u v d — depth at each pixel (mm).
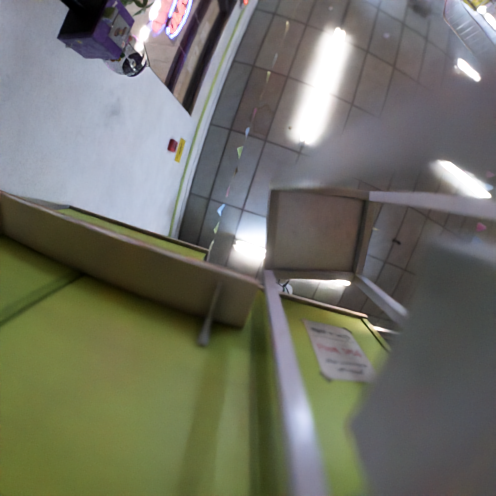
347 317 872
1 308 281
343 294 3904
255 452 253
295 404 266
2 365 198
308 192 734
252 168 3241
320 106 2918
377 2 2169
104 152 1104
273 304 558
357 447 164
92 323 386
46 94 548
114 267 516
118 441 205
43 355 261
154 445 222
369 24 2357
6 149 481
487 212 264
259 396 365
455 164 53
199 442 251
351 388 454
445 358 97
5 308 281
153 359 374
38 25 340
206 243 3619
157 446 223
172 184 2509
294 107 2928
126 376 312
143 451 208
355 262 827
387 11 2218
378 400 155
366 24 2359
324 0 2257
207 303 544
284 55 2657
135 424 240
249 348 508
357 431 173
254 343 522
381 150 90
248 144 3122
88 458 165
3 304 292
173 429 257
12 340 245
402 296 3934
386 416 138
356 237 811
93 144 979
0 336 234
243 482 208
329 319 803
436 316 111
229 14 1794
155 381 328
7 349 225
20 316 296
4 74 337
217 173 3267
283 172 422
